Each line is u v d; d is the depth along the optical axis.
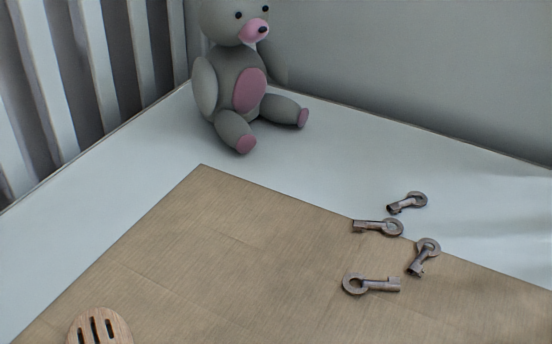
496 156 0.618
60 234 0.474
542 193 0.555
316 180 0.562
